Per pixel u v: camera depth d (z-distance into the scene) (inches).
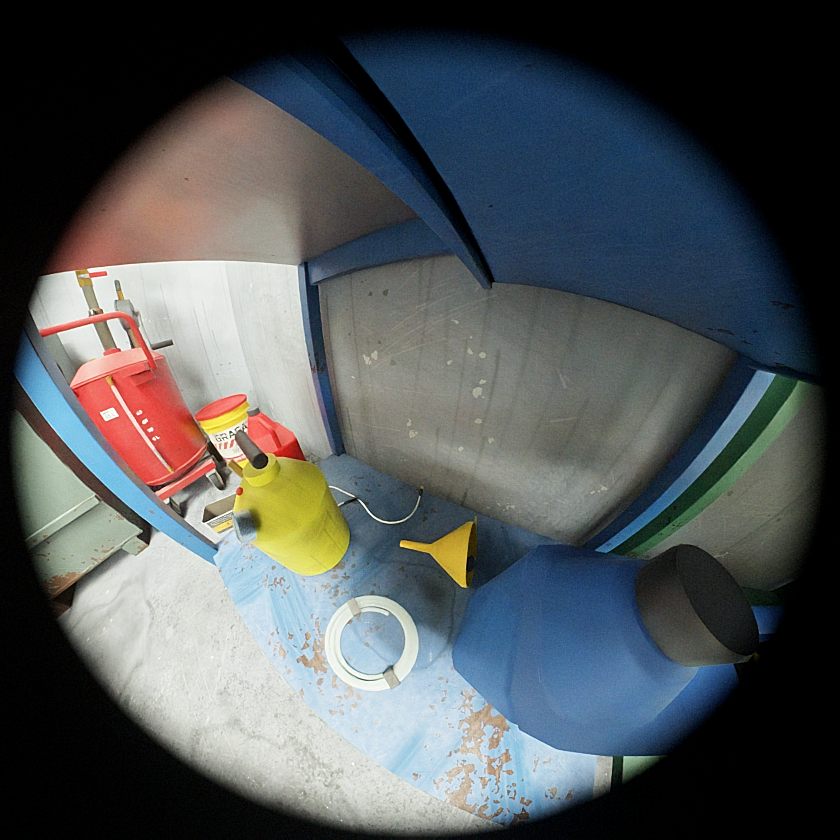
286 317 20.43
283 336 22.88
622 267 2.17
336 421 23.52
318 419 28.34
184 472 18.51
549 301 8.17
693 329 2.73
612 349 7.42
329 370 20.93
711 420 4.16
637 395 7.52
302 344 21.32
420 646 8.16
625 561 2.71
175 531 7.48
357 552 14.31
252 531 6.61
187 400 27.13
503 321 10.19
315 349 17.30
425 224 7.40
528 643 3.18
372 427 21.92
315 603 9.92
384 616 9.89
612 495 10.98
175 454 16.83
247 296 23.67
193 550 8.71
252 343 30.71
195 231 3.48
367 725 3.64
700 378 4.57
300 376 25.24
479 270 4.91
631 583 2.06
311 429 31.80
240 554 11.56
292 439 25.14
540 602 4.10
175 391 17.13
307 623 8.50
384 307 13.57
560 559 5.20
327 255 11.09
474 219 2.29
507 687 2.38
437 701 5.07
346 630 8.65
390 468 24.31
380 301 13.43
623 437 9.03
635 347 6.54
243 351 36.35
